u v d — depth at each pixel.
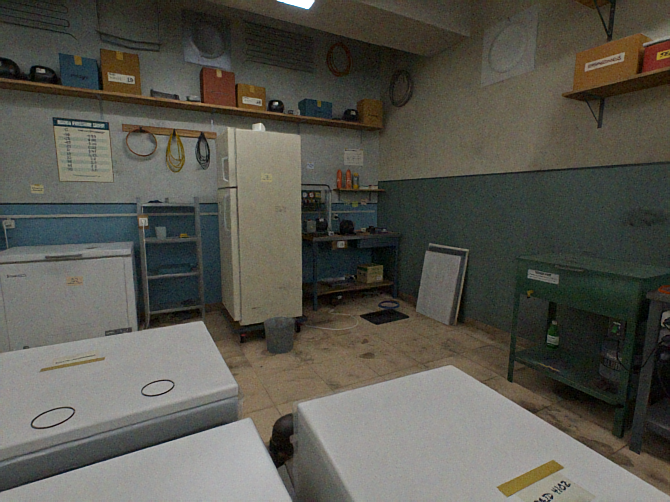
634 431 1.795
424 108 3.953
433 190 3.909
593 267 2.035
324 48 4.226
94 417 0.710
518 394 2.329
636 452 1.793
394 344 3.117
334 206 4.580
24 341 2.705
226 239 3.104
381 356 2.874
